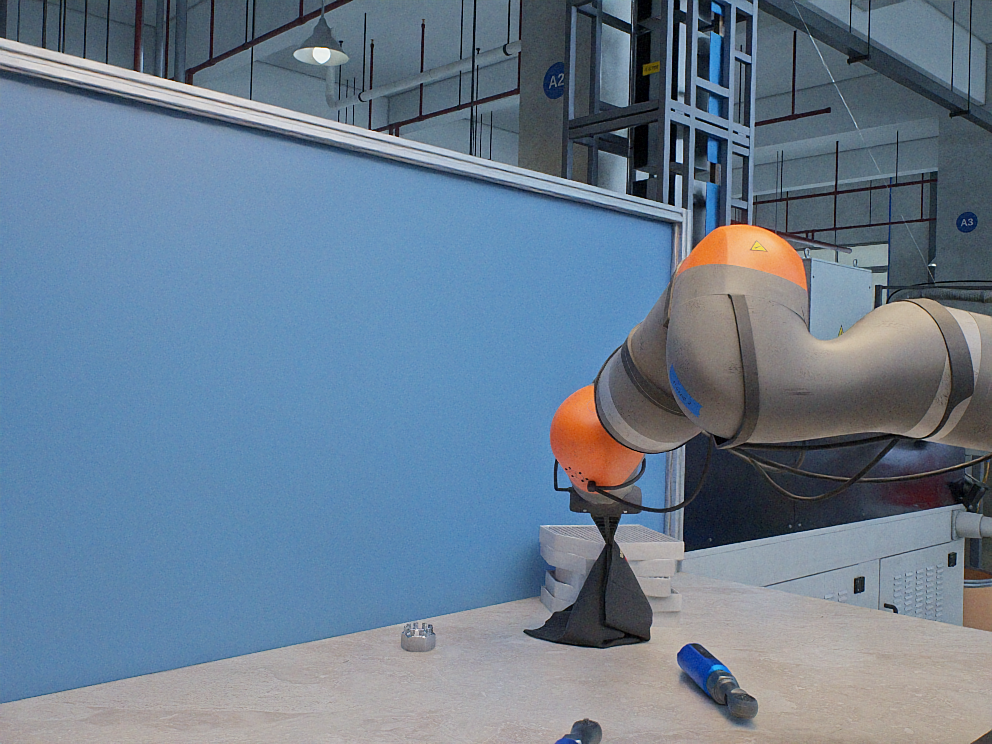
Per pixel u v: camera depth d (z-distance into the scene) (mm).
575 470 1291
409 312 1602
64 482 1215
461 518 1690
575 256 1894
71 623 1223
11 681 1173
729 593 1903
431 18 9245
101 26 9461
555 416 1285
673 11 4569
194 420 1337
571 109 4692
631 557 1619
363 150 1520
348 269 1515
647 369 1067
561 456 1287
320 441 1482
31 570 1188
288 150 1437
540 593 1834
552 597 1696
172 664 1318
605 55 5279
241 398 1387
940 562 3988
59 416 1210
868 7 7623
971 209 9564
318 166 1474
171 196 1310
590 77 4836
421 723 1140
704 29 4952
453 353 1672
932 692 1312
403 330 1594
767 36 8316
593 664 1398
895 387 906
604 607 1519
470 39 9787
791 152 14104
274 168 1421
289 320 1441
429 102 11315
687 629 1613
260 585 1412
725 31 4632
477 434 1714
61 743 1048
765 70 10486
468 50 10117
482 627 1588
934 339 912
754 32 4752
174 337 1315
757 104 11524
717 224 4644
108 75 1225
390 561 1580
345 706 1191
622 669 1377
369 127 9525
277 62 10684
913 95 10167
